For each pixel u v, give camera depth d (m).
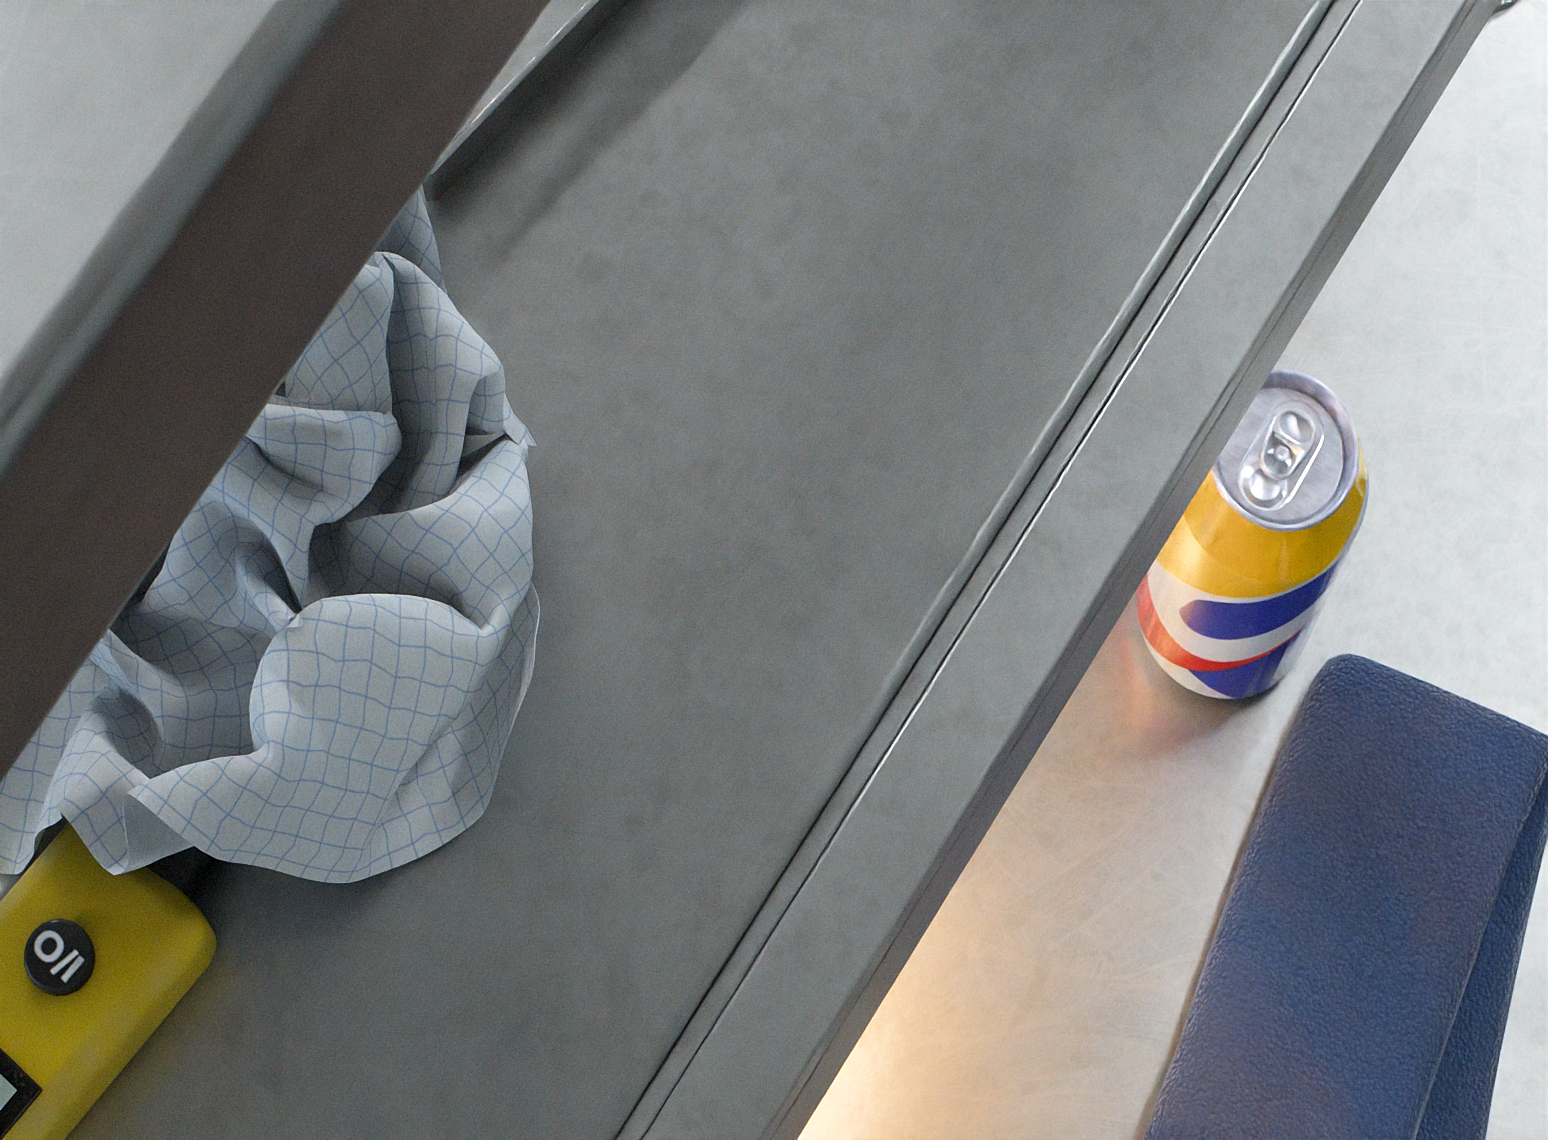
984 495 0.520
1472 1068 0.989
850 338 0.525
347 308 0.476
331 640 0.468
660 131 0.531
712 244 0.527
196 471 0.200
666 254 0.526
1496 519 1.035
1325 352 1.044
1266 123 0.541
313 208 0.194
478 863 0.501
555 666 0.509
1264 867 0.986
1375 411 1.041
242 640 0.493
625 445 0.518
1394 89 0.544
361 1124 0.491
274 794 0.466
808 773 0.508
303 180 0.191
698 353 0.523
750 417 0.521
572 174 0.528
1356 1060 0.974
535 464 0.517
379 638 0.474
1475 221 1.058
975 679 0.515
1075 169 0.534
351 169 0.196
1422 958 0.982
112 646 0.481
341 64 0.187
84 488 0.186
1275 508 0.898
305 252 0.197
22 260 0.176
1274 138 0.540
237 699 0.488
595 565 0.514
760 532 0.517
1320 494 0.899
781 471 0.519
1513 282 1.054
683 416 0.520
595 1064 0.495
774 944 0.504
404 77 0.196
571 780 0.505
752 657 0.512
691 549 0.515
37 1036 0.474
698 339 0.523
